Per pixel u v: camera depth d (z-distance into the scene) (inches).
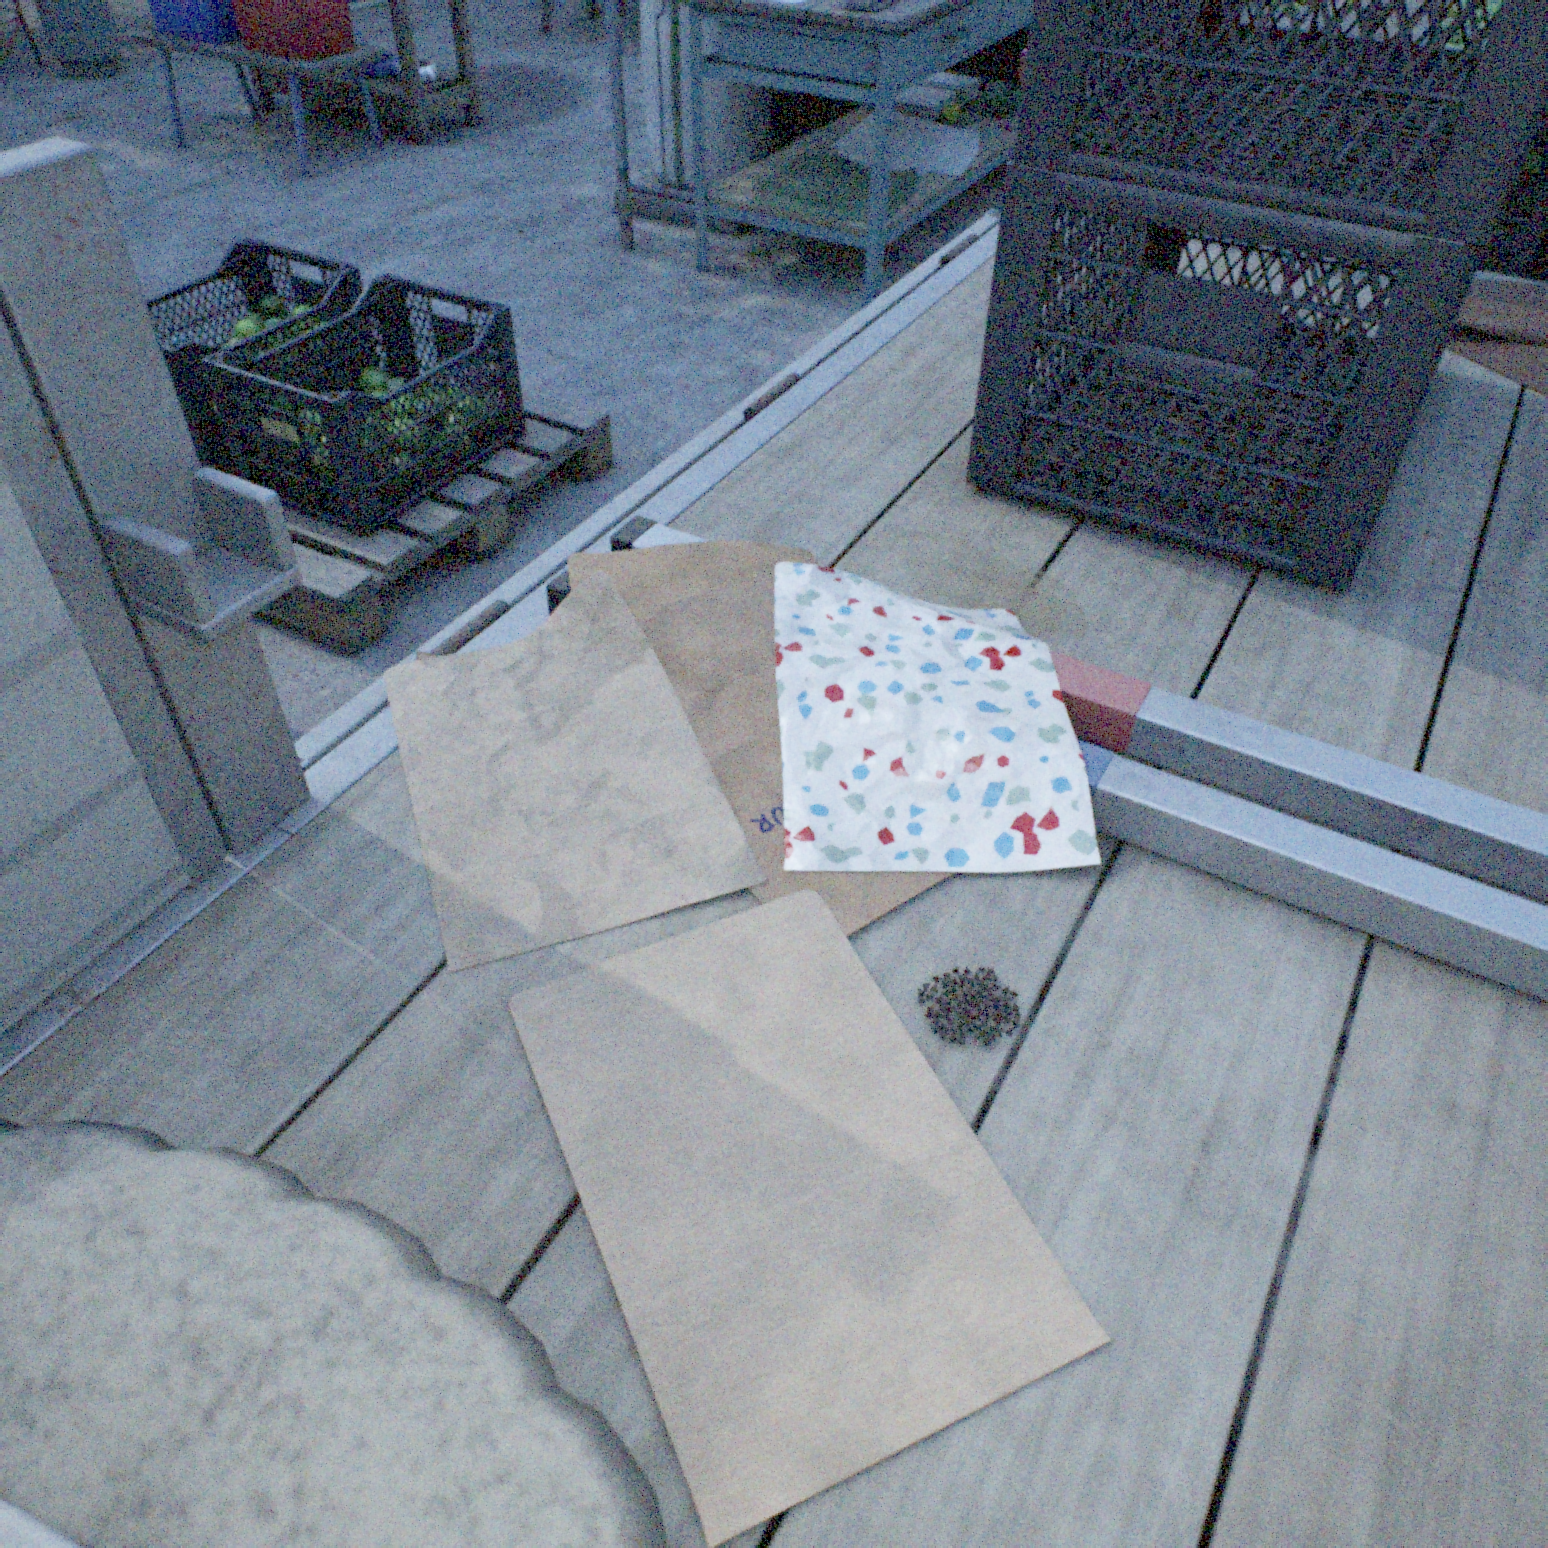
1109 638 40.26
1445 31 31.87
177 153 189.66
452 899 31.64
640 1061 27.96
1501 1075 28.03
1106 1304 24.05
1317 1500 21.58
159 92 214.71
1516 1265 24.74
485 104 211.03
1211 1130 26.89
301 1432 15.24
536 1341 17.02
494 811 34.04
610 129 200.81
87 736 27.54
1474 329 57.75
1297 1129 26.92
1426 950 30.25
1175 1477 21.80
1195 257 57.31
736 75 138.47
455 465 106.85
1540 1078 27.98
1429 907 29.59
